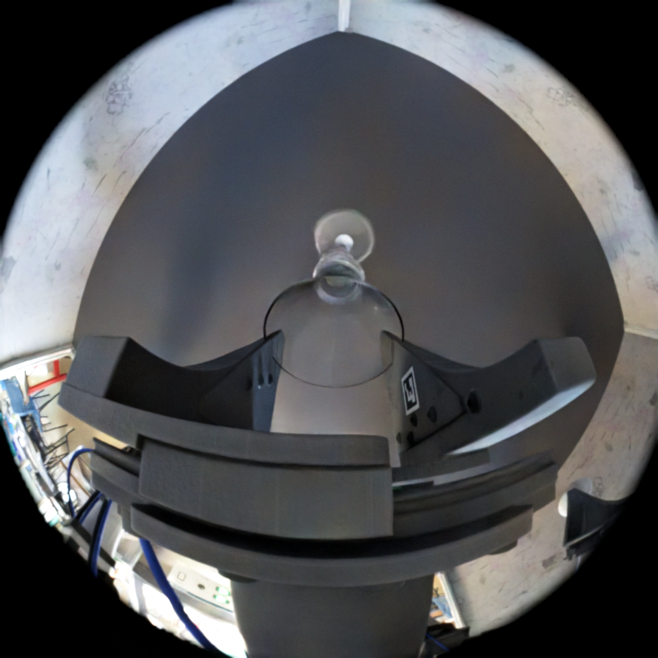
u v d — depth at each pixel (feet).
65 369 3.470
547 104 0.467
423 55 0.799
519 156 0.958
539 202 1.003
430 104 0.922
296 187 1.007
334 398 1.136
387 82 0.897
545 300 1.087
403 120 0.949
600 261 1.045
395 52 0.824
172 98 0.642
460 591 1.018
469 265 1.062
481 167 0.985
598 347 1.144
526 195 1.000
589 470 0.907
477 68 0.633
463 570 1.289
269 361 0.378
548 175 0.965
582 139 0.444
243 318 1.083
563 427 1.225
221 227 1.025
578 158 0.642
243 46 0.570
